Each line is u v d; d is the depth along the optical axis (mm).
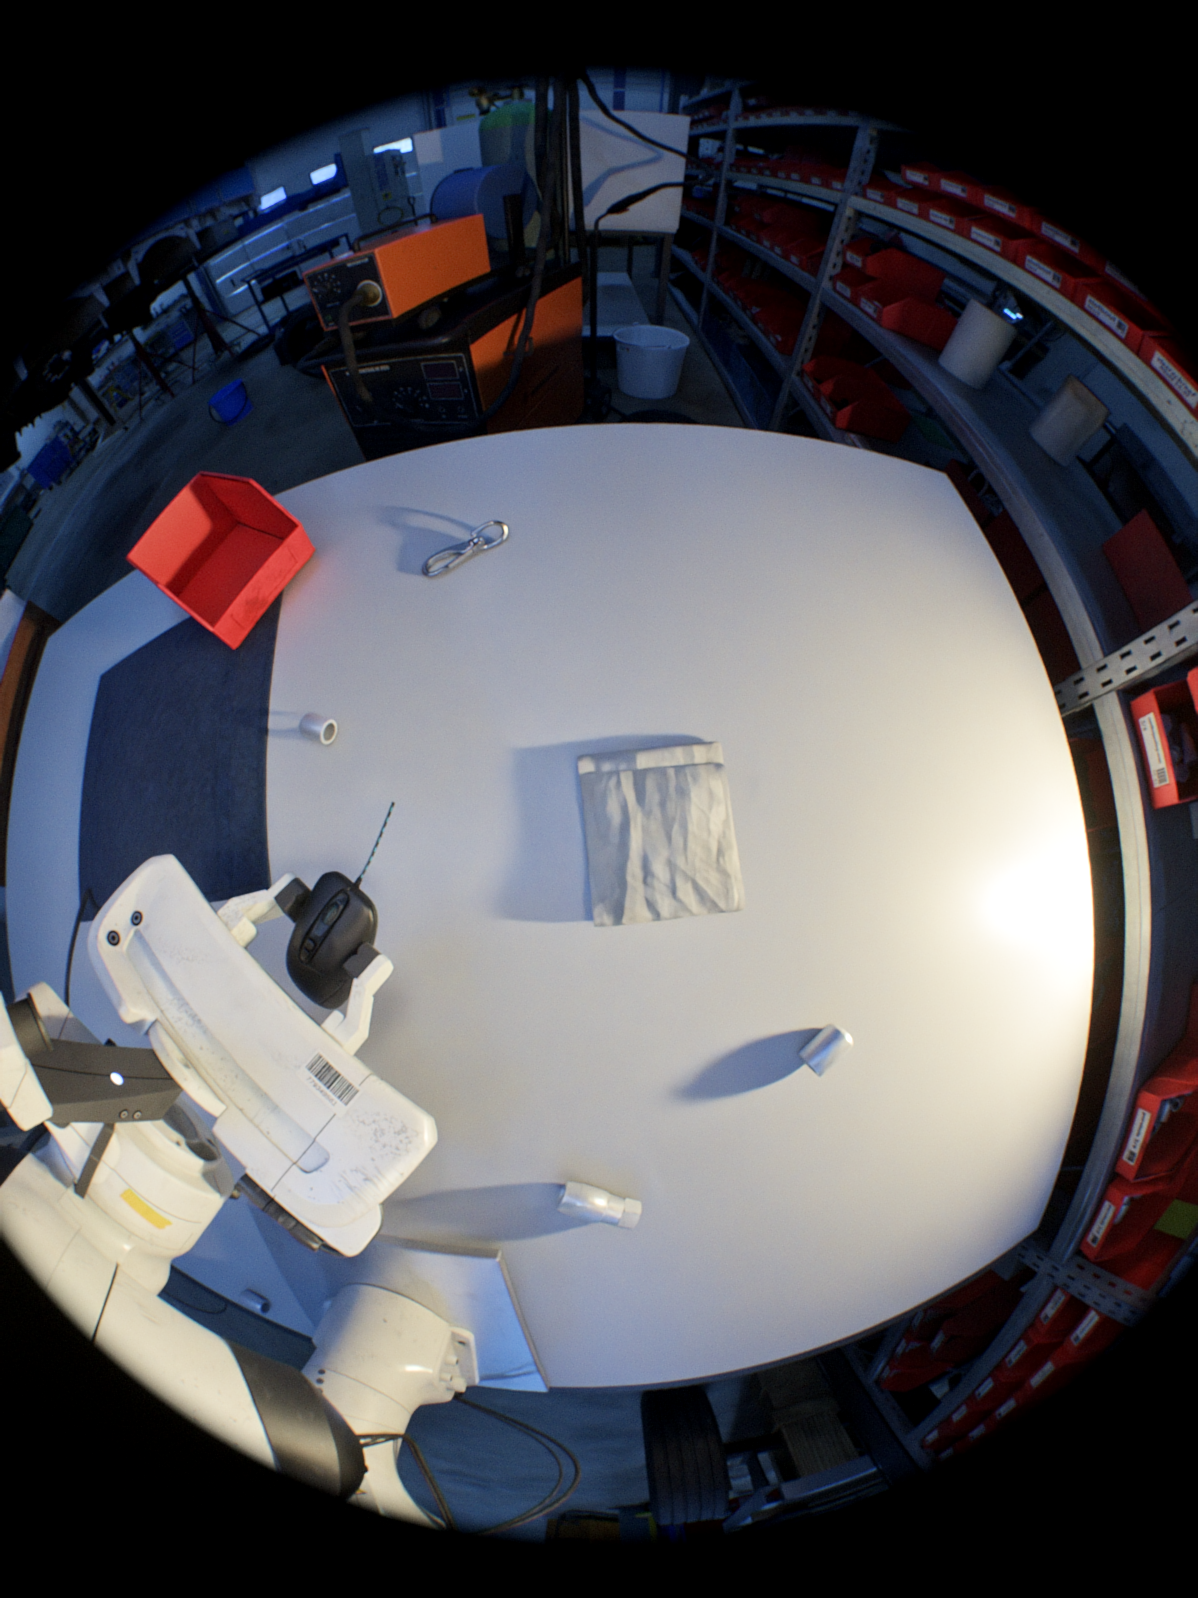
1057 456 445
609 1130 323
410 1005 341
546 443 460
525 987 346
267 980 155
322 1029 157
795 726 390
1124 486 771
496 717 388
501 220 428
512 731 385
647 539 428
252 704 385
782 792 379
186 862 352
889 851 370
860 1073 332
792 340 927
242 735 379
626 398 1456
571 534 428
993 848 372
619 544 426
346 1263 261
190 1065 116
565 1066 334
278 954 344
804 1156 316
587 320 1323
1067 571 374
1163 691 271
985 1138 308
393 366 657
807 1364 658
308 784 374
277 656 400
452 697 391
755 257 953
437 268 449
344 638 403
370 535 430
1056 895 362
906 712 397
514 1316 257
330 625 407
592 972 350
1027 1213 270
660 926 357
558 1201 295
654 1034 340
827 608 417
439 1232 294
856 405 799
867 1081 330
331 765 378
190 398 1824
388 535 430
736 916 359
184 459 1528
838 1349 614
